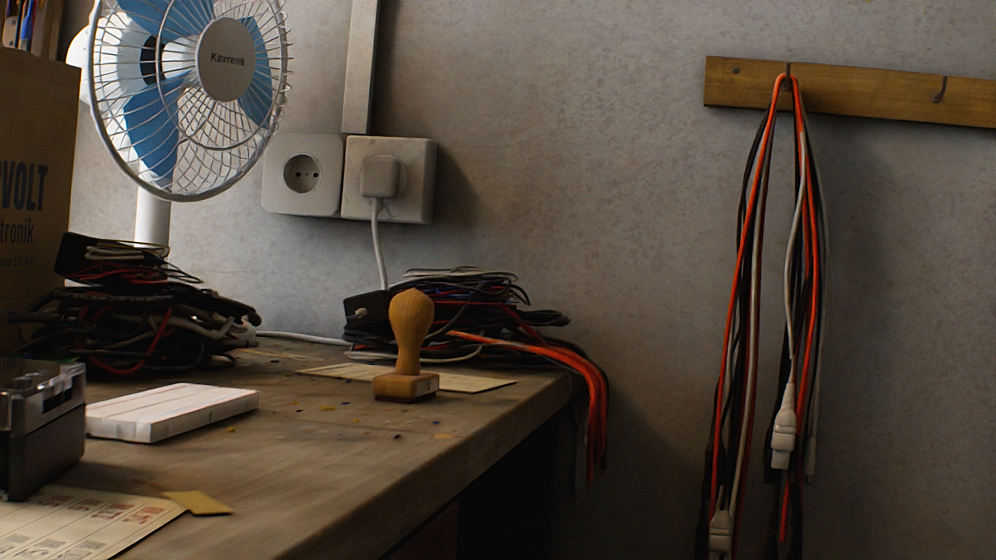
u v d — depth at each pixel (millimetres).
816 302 1203
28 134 937
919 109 1222
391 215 1291
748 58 1252
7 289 925
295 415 778
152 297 891
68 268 956
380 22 1334
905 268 1245
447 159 1325
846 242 1255
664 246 1288
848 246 1255
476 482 1304
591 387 1098
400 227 1335
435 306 1182
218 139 1369
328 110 1346
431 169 1305
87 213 1399
